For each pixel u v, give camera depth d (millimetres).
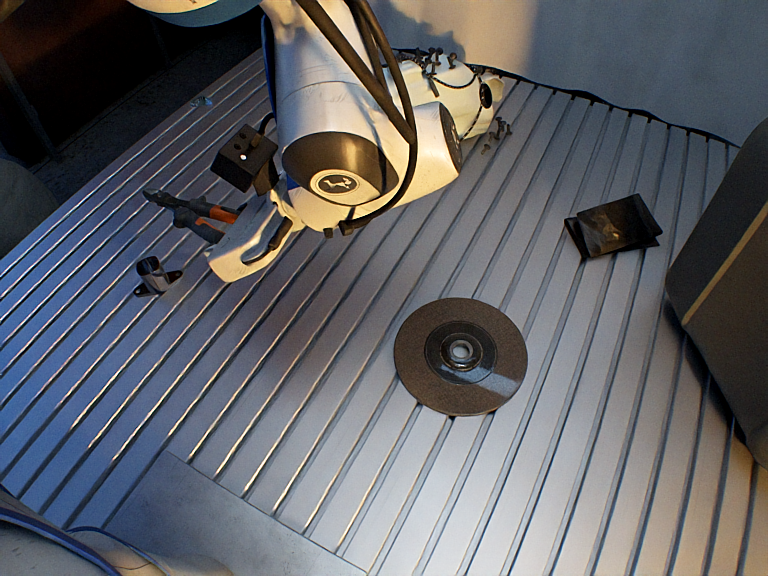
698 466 557
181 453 590
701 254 576
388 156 417
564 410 624
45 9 1923
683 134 957
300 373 655
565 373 643
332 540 527
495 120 986
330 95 384
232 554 503
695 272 591
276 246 497
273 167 550
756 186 468
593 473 561
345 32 403
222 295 737
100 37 2236
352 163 393
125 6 2289
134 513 528
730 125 924
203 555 500
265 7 373
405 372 644
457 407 612
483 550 516
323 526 537
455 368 644
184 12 222
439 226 810
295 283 747
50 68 2063
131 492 571
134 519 524
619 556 502
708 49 837
